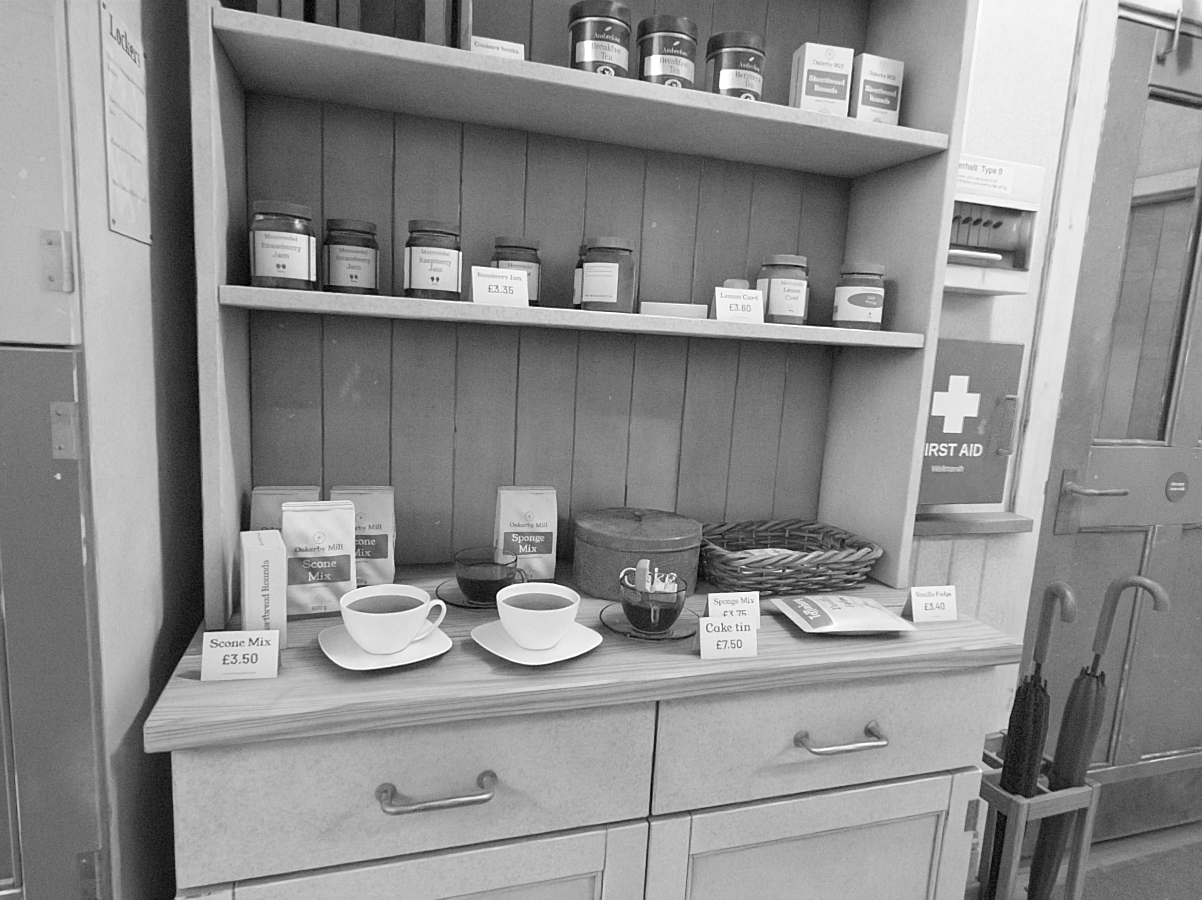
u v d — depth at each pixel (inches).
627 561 42.23
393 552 42.89
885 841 41.00
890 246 48.64
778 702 36.82
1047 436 66.01
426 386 45.81
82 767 27.00
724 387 52.07
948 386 55.91
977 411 57.14
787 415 53.99
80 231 25.07
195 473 42.07
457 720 30.83
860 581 47.88
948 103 43.86
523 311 37.78
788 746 37.47
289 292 34.33
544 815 33.84
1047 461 66.49
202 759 28.82
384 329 44.51
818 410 54.73
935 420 56.06
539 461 48.82
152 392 33.48
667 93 38.20
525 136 45.20
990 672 40.91
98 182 26.58
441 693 30.69
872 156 46.28
